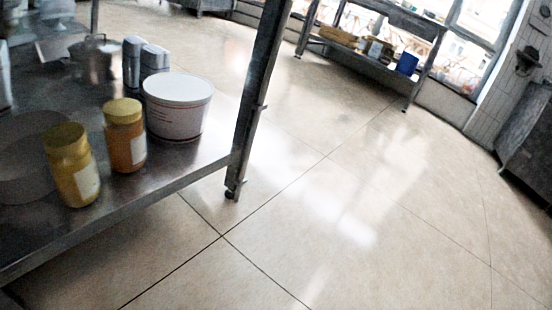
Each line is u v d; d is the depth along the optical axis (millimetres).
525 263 845
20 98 498
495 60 2053
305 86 1807
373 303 574
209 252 580
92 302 377
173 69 1423
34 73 623
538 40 1479
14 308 220
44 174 317
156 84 528
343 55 2916
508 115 1940
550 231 1213
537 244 1015
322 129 1304
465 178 1393
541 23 1385
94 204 366
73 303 354
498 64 1953
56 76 649
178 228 606
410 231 846
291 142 1109
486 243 902
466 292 654
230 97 1306
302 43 2414
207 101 556
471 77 2242
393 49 2247
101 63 647
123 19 2304
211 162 554
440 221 946
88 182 337
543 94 1321
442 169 1380
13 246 235
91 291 394
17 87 530
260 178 860
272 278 572
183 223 623
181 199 685
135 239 537
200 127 588
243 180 688
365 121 1594
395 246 766
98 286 410
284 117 1289
